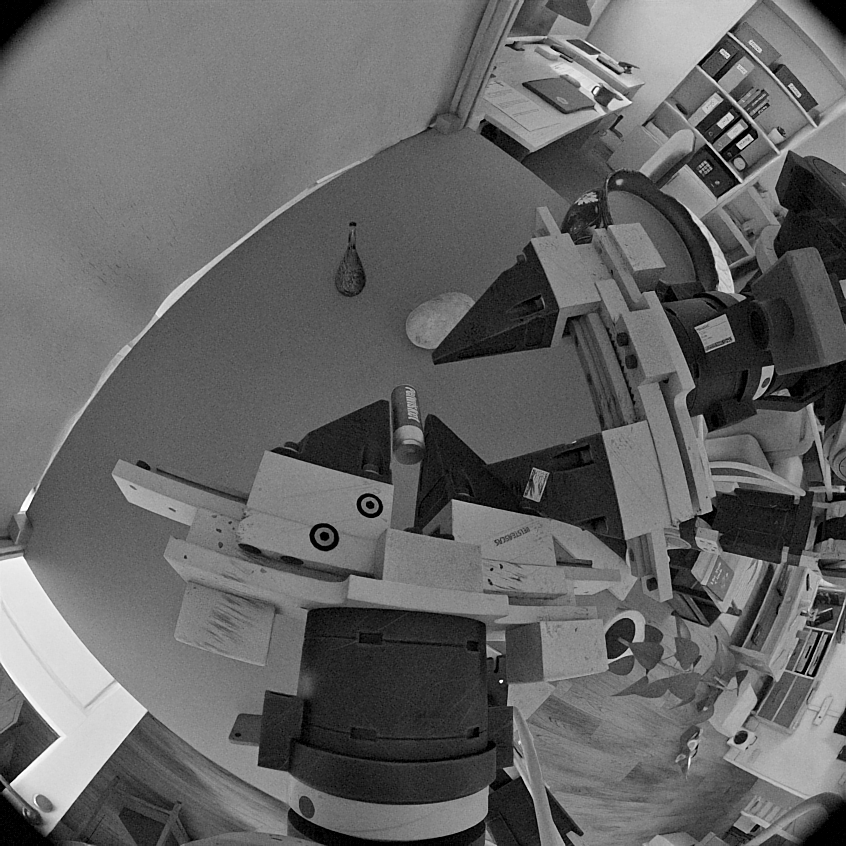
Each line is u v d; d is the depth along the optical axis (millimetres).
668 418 118
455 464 142
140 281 354
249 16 152
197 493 92
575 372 550
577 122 932
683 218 417
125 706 591
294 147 394
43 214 151
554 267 145
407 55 355
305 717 65
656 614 1489
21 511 776
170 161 252
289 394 453
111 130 158
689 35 801
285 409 449
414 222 532
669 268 502
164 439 405
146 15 77
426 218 538
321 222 499
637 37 1063
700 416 339
